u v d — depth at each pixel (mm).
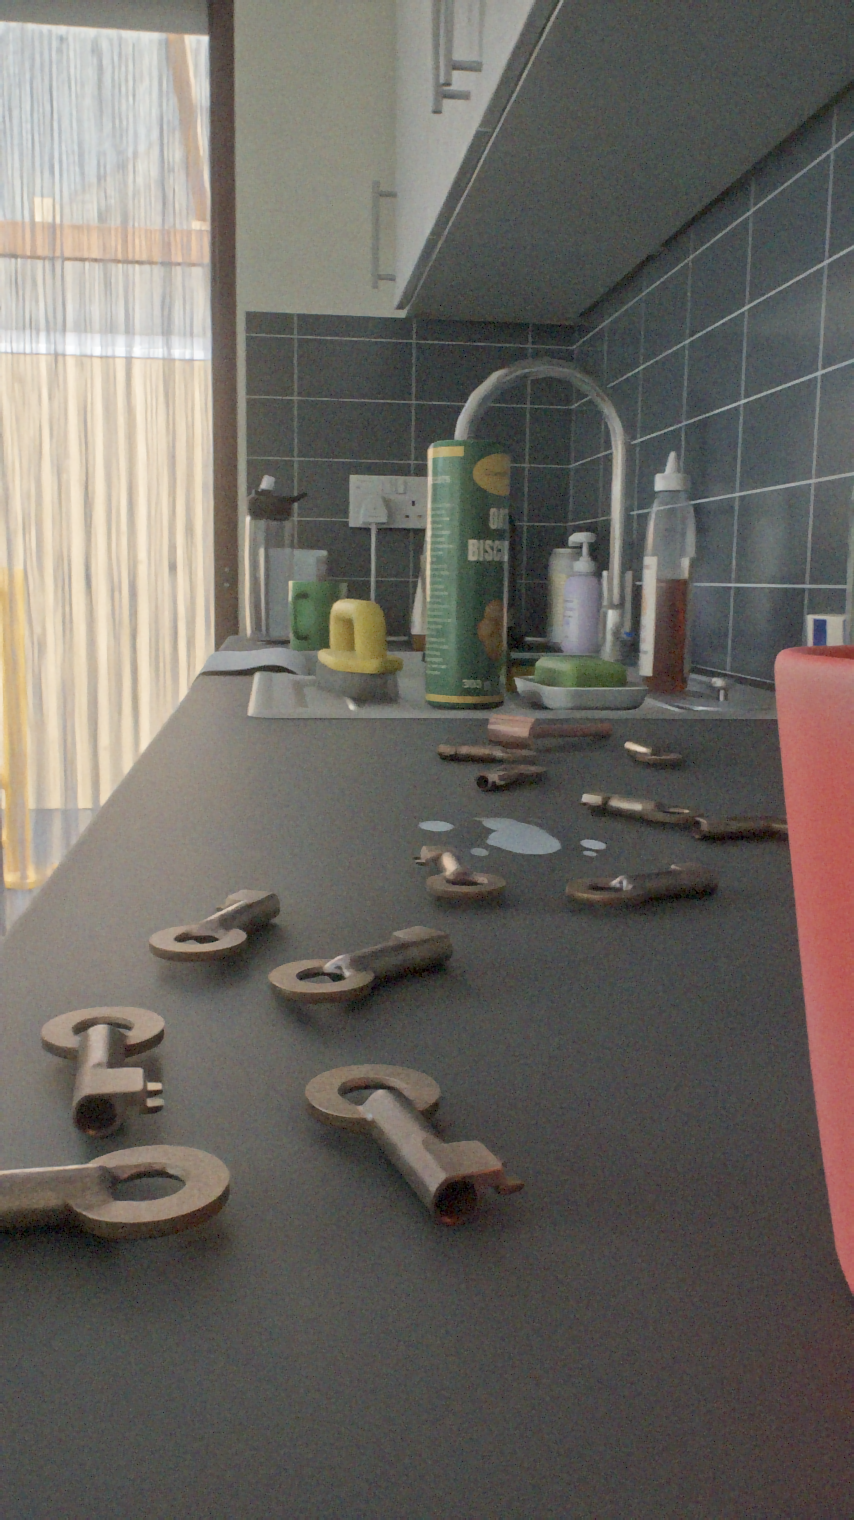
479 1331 178
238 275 2170
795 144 1292
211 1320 180
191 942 365
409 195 1908
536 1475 150
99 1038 262
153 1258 196
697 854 495
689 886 423
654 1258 198
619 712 987
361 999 318
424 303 2097
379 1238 203
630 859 484
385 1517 143
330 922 389
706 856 492
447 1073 271
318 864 467
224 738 826
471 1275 193
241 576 2247
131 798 599
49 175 2395
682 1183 223
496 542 1025
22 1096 256
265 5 2111
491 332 2231
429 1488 147
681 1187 222
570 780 674
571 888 410
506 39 1115
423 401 2234
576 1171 227
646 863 478
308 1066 274
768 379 1365
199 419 5487
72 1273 192
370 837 518
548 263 1820
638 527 1853
